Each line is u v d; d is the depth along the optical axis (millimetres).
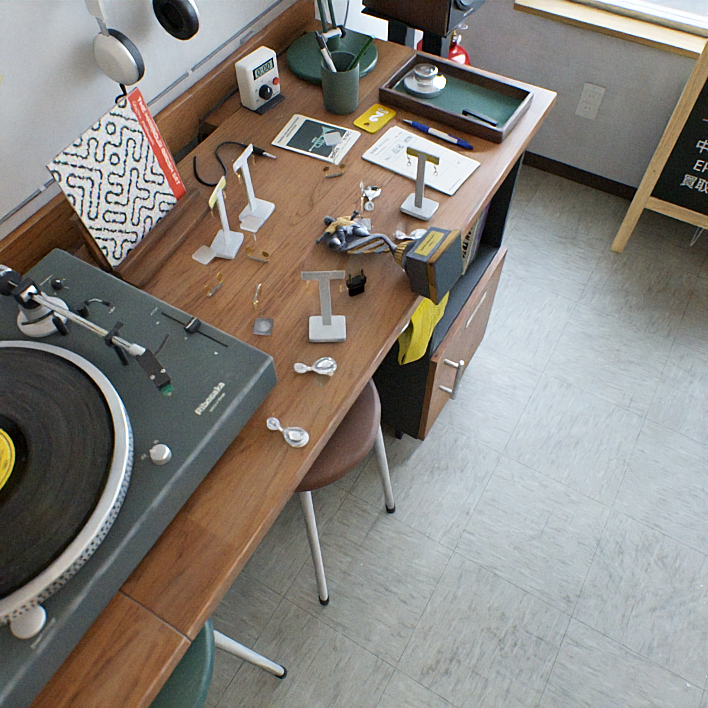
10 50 822
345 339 869
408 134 1114
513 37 2047
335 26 1204
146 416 706
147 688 632
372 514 1617
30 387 693
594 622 1467
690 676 1402
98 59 910
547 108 1167
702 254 2113
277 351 861
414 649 1438
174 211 979
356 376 837
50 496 622
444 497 1641
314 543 1225
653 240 2150
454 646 1440
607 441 1727
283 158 1088
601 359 1879
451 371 1563
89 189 851
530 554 1556
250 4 1191
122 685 633
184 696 861
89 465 640
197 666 882
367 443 1078
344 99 1128
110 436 659
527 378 1843
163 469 670
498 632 1456
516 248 2135
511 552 1559
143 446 685
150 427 698
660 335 1927
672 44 1797
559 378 1843
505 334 1933
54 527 604
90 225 868
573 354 1890
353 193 1037
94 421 669
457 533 1587
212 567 698
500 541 1575
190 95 1110
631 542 1571
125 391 725
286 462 769
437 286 873
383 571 1536
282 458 772
